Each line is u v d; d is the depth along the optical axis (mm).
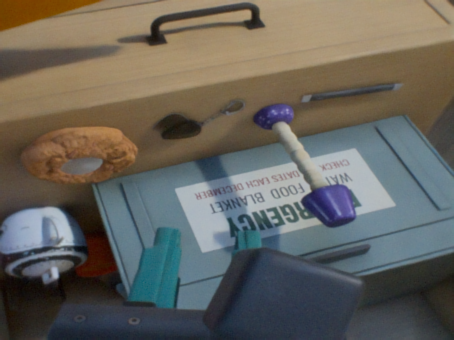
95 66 521
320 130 639
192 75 495
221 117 551
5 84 505
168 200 591
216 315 105
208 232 566
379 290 657
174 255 242
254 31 554
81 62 524
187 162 622
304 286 104
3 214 622
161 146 574
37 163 501
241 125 577
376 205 582
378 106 621
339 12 574
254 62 507
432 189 589
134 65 522
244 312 102
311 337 102
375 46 522
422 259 544
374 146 629
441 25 563
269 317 102
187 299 524
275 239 560
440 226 565
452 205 580
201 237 563
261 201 587
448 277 756
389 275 575
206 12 522
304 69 510
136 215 577
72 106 472
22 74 513
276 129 554
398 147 624
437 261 573
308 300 104
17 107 469
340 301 105
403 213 576
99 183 606
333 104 588
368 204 583
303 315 103
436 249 550
